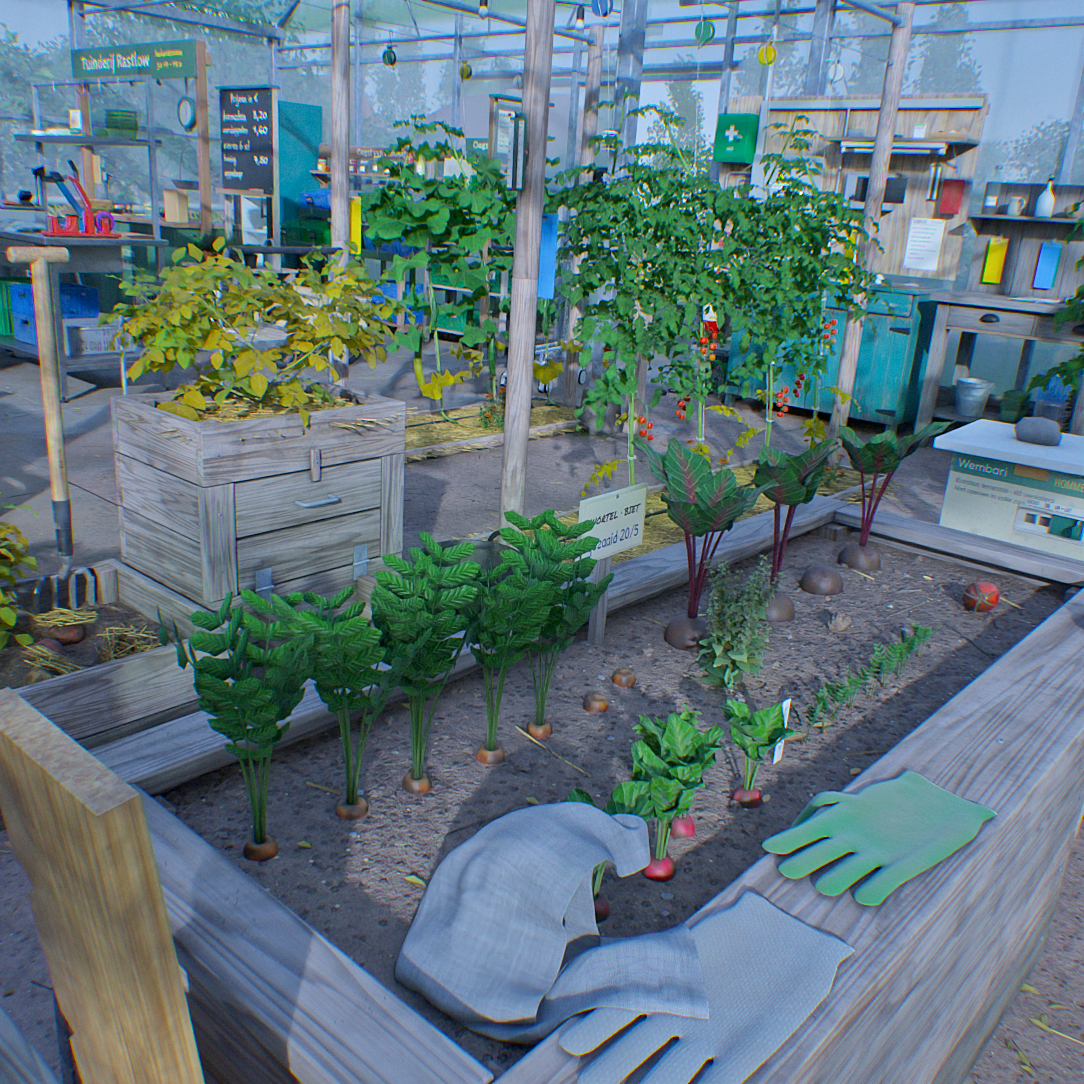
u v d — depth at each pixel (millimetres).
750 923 743
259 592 2476
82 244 5445
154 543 2500
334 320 2294
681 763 880
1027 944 1653
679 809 859
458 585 972
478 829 925
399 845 890
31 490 4046
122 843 391
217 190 7648
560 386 7141
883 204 6243
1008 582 1667
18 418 5195
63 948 482
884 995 1029
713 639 1250
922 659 1348
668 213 3245
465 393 6656
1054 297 5772
